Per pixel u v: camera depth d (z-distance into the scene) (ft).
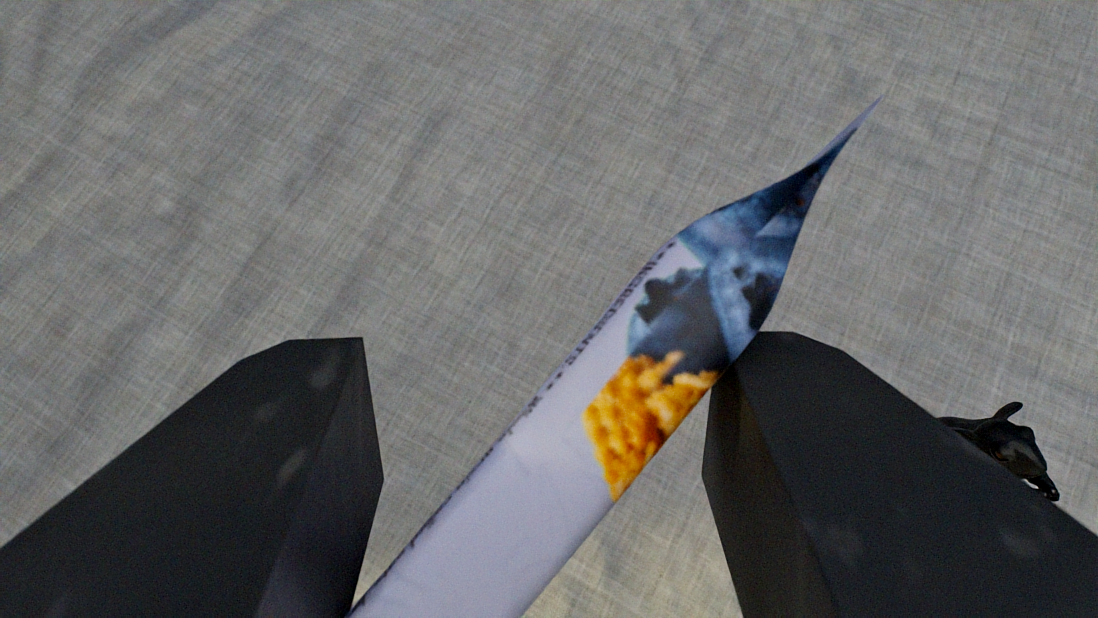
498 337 1.045
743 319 0.285
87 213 1.167
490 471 0.279
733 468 0.302
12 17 1.333
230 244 1.129
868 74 1.163
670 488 0.953
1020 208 1.062
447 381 1.026
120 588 0.208
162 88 1.248
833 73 1.168
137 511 0.235
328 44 1.258
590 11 1.245
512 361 1.030
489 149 1.159
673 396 0.279
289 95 1.224
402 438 1.001
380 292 1.082
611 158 1.138
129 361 1.069
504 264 1.085
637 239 1.085
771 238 0.291
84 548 0.222
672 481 0.956
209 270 1.115
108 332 1.089
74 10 1.328
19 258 1.146
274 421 0.275
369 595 0.277
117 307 1.103
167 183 1.177
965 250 1.044
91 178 1.191
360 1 1.288
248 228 1.137
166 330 1.083
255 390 0.293
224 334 1.075
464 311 1.062
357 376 0.316
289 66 1.247
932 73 1.156
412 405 1.017
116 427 1.034
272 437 0.266
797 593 0.228
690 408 0.284
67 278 1.127
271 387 0.294
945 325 1.007
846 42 1.188
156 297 1.104
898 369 0.989
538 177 1.135
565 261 1.080
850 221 1.073
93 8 1.327
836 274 1.045
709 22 1.220
